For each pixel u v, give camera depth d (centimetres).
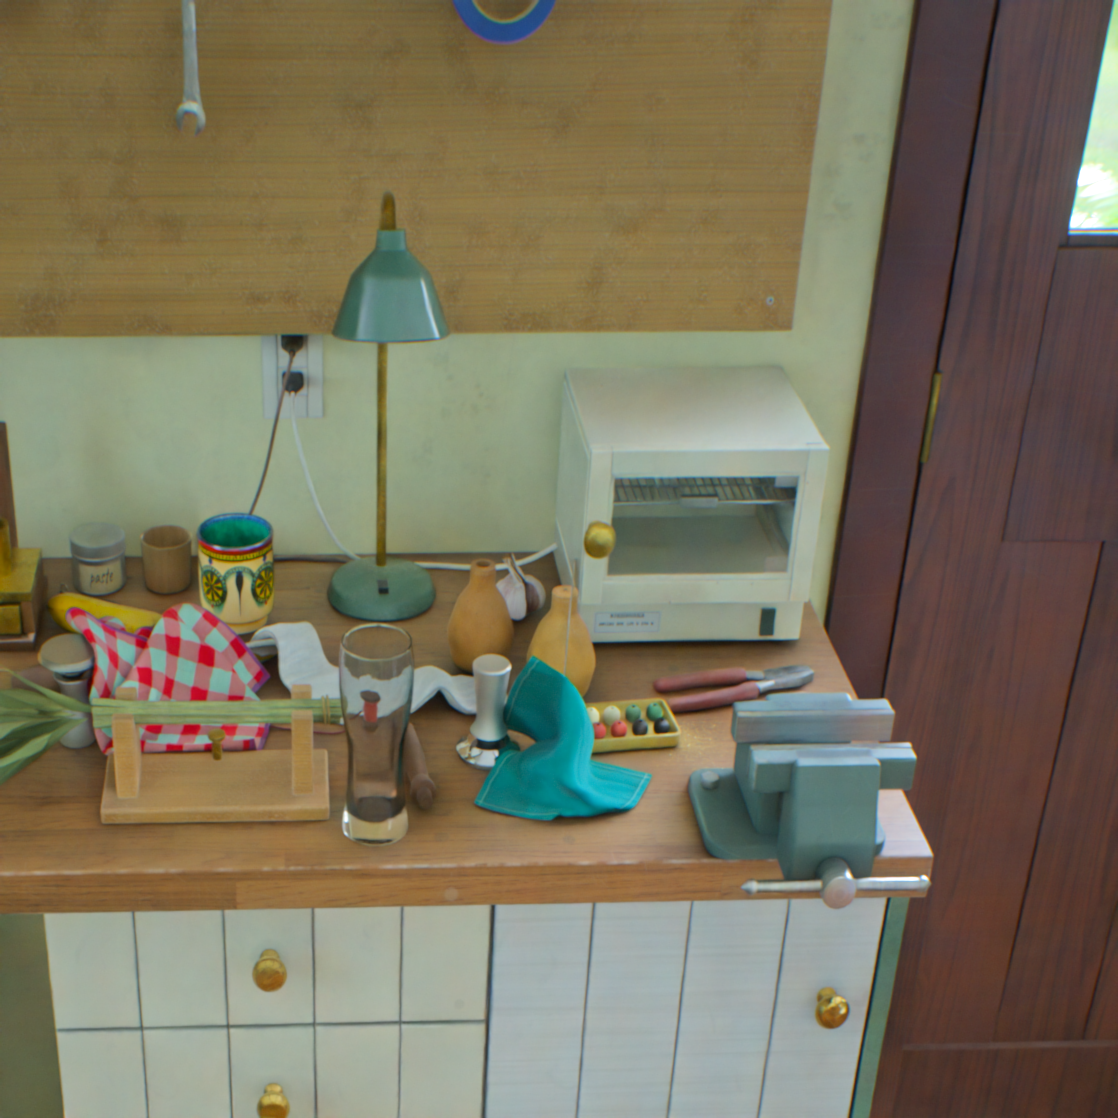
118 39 185.7
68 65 186.8
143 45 186.1
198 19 185.1
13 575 198.9
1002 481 216.8
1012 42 191.9
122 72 187.3
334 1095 185.7
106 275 197.7
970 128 194.4
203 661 186.4
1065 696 233.2
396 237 175.6
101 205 193.9
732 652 199.2
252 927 174.9
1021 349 208.8
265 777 175.9
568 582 203.4
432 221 196.3
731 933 177.7
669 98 191.1
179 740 183.3
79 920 173.6
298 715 169.7
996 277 204.4
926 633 226.5
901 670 229.0
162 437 209.3
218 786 174.6
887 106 194.4
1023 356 209.2
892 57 192.0
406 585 205.6
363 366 206.1
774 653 199.1
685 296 201.7
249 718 172.0
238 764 177.7
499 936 176.7
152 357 204.5
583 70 189.3
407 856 168.6
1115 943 253.2
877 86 193.4
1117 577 225.0
